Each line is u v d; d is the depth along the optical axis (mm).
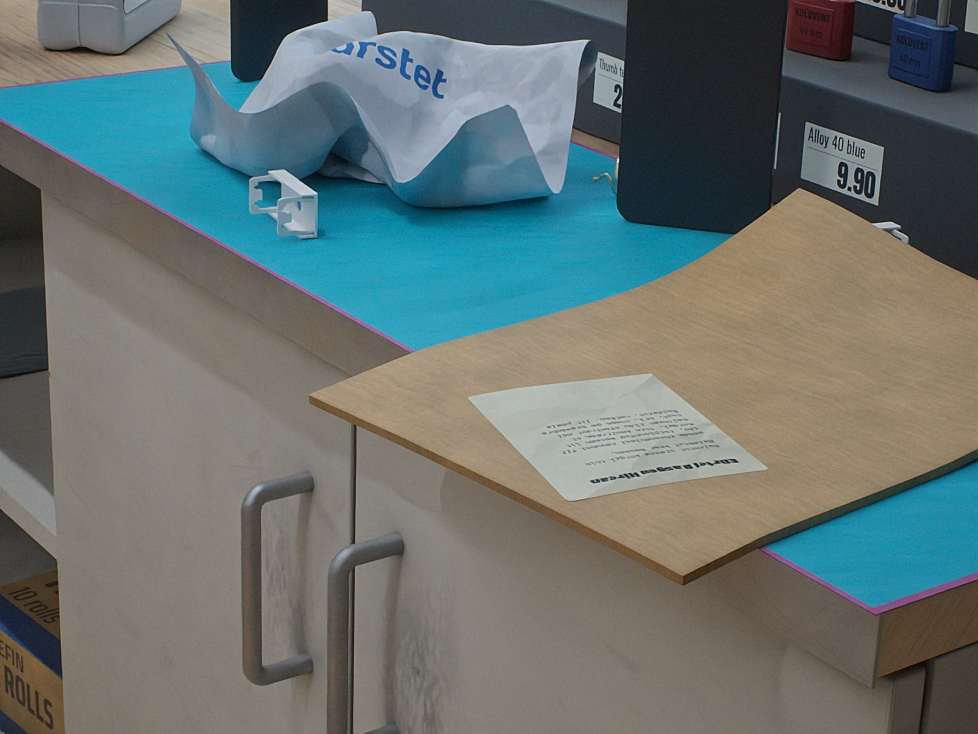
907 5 1086
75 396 1252
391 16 1397
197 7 1540
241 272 1020
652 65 1052
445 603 948
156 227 1088
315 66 1119
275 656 1098
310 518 1039
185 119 1242
